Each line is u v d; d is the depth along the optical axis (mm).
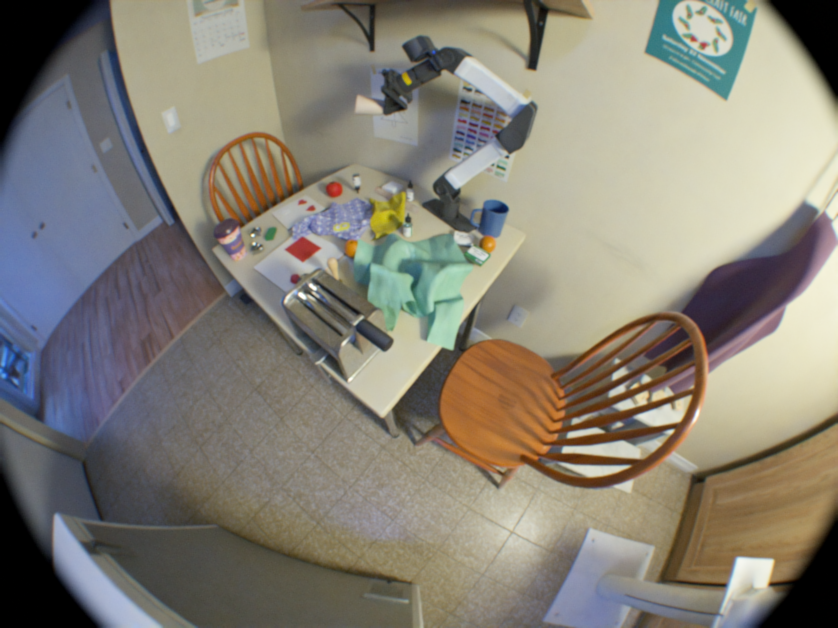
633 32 278
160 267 1653
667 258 583
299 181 1150
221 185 1114
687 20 171
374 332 370
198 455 939
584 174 609
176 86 596
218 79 743
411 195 884
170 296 1486
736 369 552
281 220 809
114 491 638
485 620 637
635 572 677
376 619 422
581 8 263
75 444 613
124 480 708
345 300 490
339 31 640
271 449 1037
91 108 686
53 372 850
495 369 891
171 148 761
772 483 365
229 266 687
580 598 650
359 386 518
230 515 808
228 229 612
